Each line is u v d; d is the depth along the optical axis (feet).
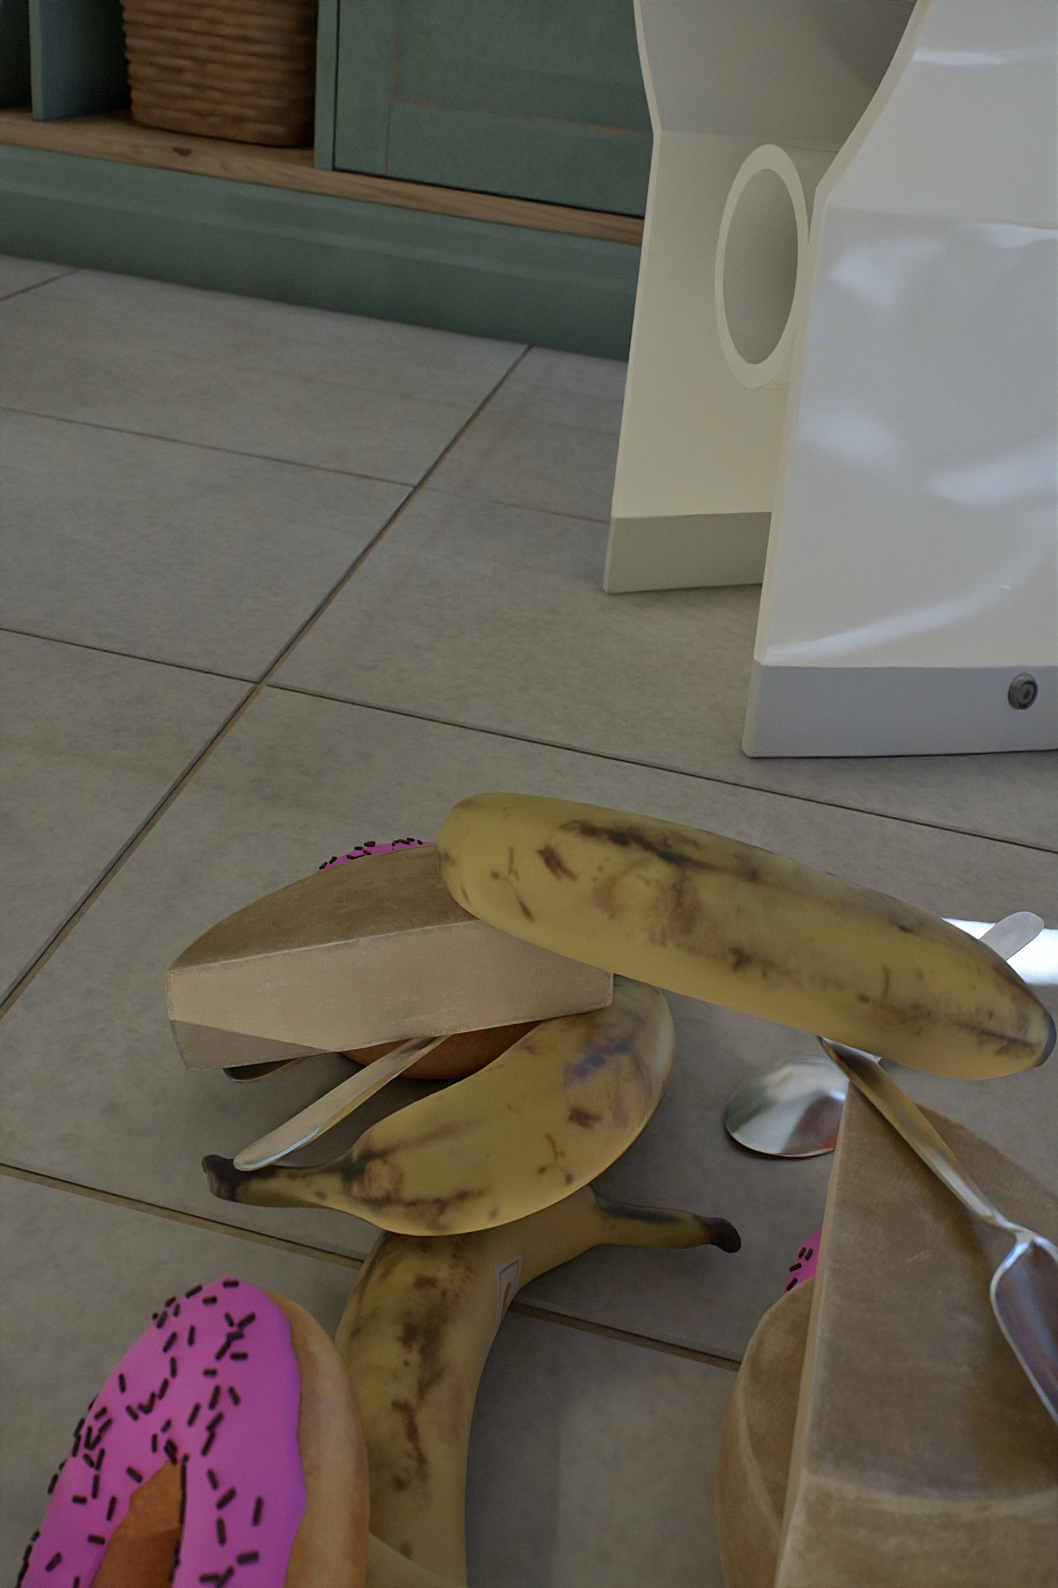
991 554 2.409
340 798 2.168
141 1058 1.631
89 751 2.203
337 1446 0.870
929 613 2.417
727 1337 1.389
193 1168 1.497
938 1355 0.916
